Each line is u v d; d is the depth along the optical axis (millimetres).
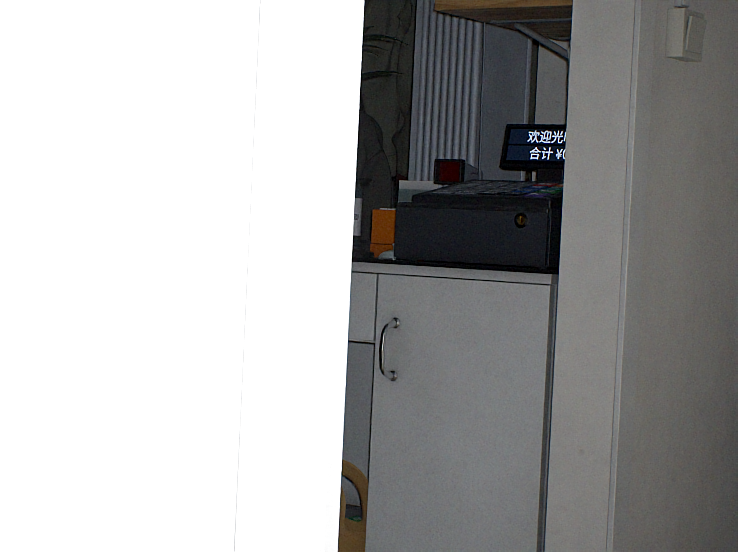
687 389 3284
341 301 665
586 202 3070
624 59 3030
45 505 478
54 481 481
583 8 3076
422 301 3276
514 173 3973
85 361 487
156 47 503
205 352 527
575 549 3078
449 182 3606
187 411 522
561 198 3207
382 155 4751
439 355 3254
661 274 3165
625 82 3029
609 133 3046
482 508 3199
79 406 487
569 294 3088
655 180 3124
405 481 3296
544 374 3127
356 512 3807
